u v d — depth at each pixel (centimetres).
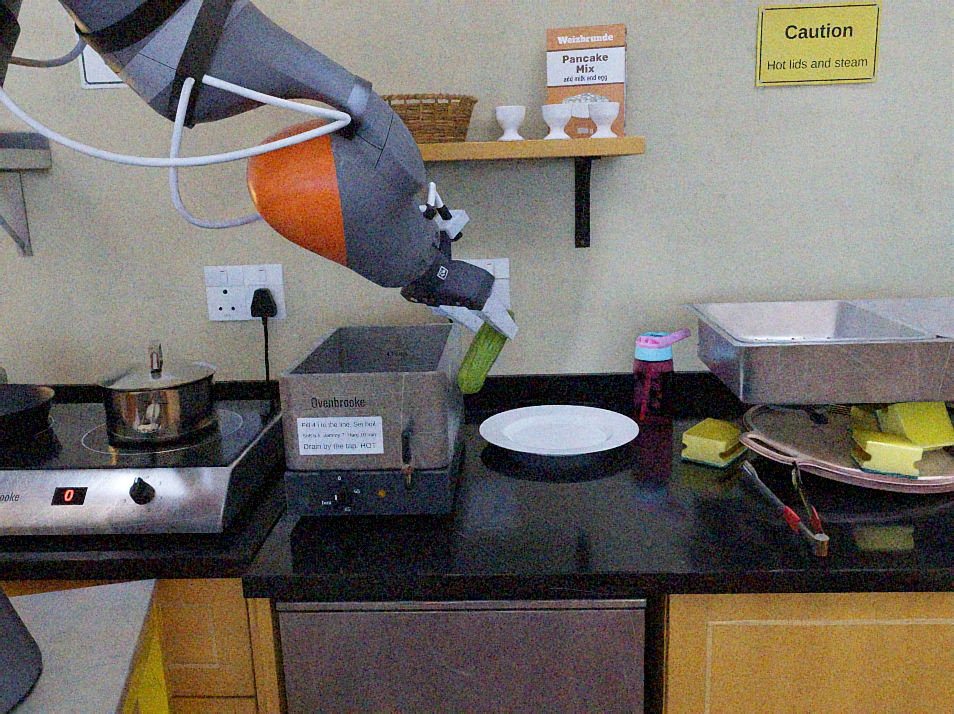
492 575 96.0
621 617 99.8
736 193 158.3
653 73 154.0
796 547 100.0
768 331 140.6
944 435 123.4
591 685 102.0
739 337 113.5
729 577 94.9
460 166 159.1
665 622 101.9
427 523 110.1
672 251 161.2
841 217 158.5
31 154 154.9
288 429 108.0
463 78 155.5
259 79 73.5
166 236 164.3
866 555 97.4
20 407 137.7
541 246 161.9
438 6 152.9
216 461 111.4
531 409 152.4
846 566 94.9
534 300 164.3
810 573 94.4
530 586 96.1
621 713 102.7
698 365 166.0
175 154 72.4
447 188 160.1
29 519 107.4
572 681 102.0
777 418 136.3
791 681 100.8
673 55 153.2
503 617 100.4
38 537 109.7
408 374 105.6
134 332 168.9
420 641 101.6
